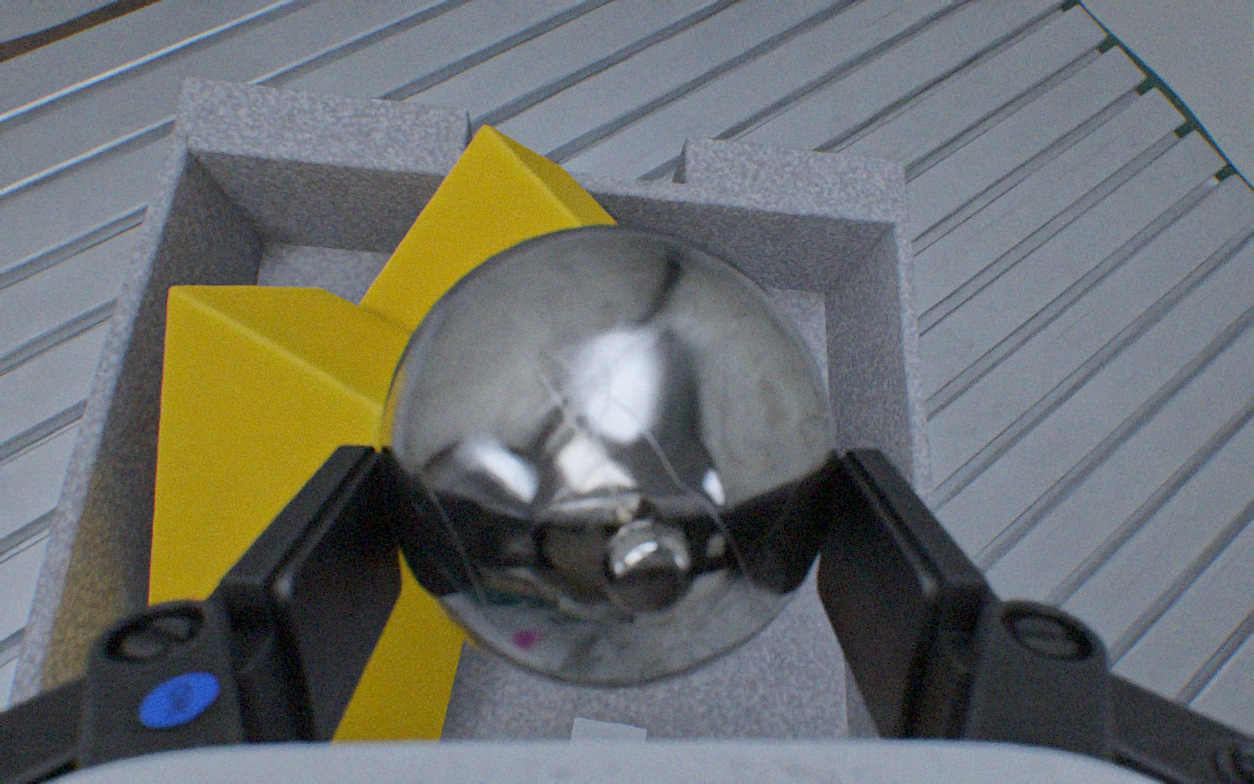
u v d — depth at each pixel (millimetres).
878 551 98
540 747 53
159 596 249
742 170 308
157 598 250
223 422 210
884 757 53
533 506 88
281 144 279
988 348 419
